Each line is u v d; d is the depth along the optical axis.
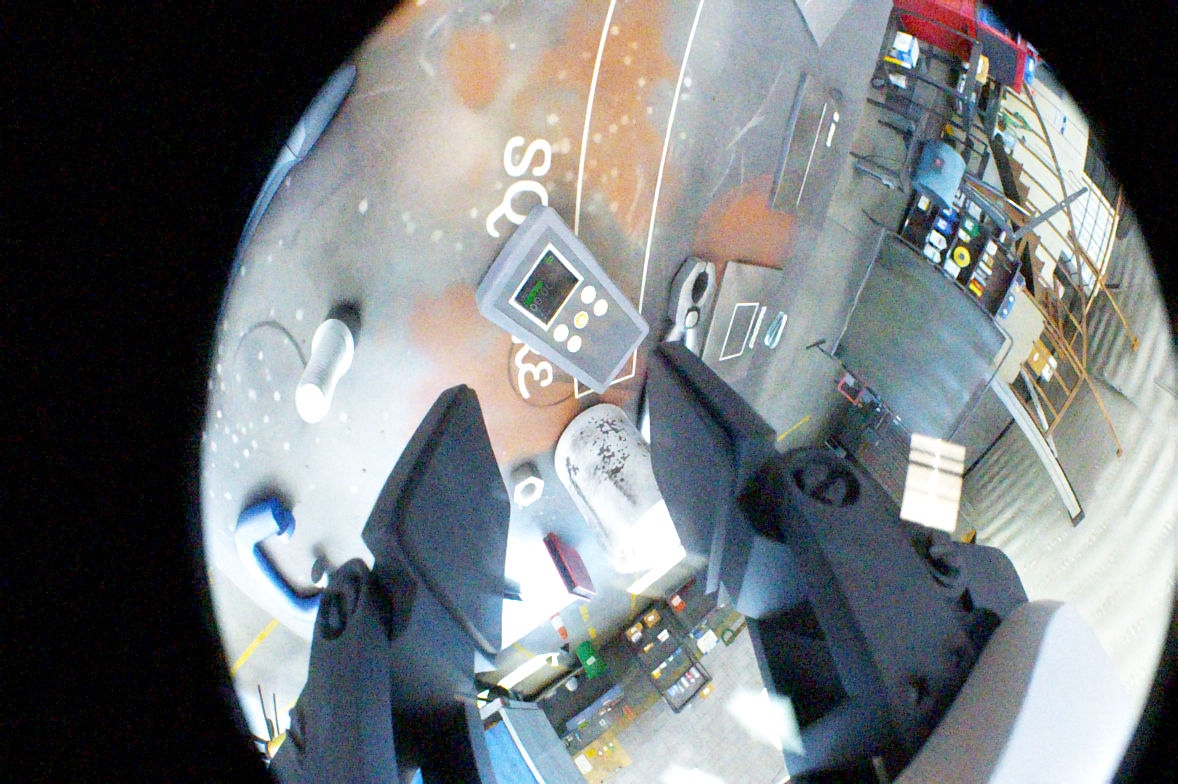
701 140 0.153
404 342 0.105
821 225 0.322
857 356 2.778
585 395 0.253
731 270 0.270
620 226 0.170
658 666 4.728
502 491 0.060
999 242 1.577
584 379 0.209
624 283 0.207
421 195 0.065
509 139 0.081
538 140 0.092
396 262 0.076
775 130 0.174
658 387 0.057
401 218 0.064
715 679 5.136
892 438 8.984
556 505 0.316
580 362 0.197
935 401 2.265
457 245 0.101
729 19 0.071
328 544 0.093
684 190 0.180
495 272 0.117
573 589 0.312
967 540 4.782
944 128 1.452
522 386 0.196
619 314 0.194
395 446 0.130
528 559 0.333
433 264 0.096
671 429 0.053
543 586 0.400
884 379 2.629
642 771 3.809
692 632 5.036
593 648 3.970
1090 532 1.144
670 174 0.162
